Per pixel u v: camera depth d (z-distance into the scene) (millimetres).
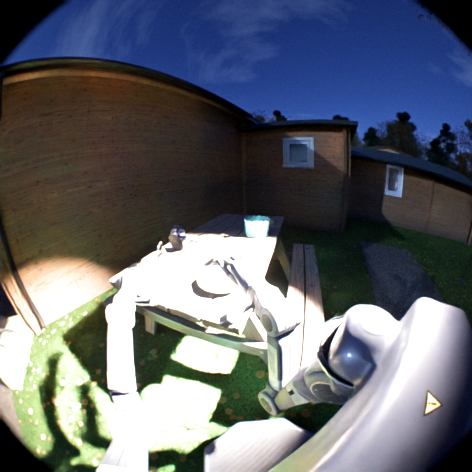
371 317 144
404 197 3563
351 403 82
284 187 3742
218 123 2929
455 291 1013
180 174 2471
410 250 2389
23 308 602
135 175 1817
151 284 682
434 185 2725
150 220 2168
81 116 937
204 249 1038
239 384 829
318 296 1003
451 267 1490
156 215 2243
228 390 787
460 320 64
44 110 505
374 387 73
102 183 1453
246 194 4306
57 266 1082
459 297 887
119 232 1776
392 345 106
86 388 536
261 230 1168
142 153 1813
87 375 638
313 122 2665
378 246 2682
